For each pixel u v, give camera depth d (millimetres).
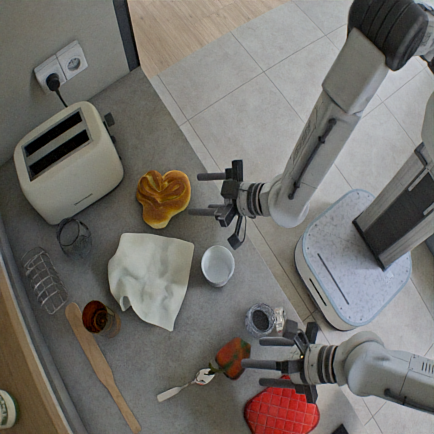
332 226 1636
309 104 2163
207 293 903
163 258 927
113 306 895
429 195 1089
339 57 486
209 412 811
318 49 2311
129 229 959
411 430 1535
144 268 908
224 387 830
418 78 2252
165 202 932
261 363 668
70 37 879
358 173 2010
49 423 373
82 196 916
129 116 1073
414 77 2253
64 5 790
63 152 854
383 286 1539
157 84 2225
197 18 2411
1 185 1010
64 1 781
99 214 974
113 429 797
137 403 819
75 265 929
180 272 914
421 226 1195
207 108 2159
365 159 2039
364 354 536
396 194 1264
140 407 815
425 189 1097
